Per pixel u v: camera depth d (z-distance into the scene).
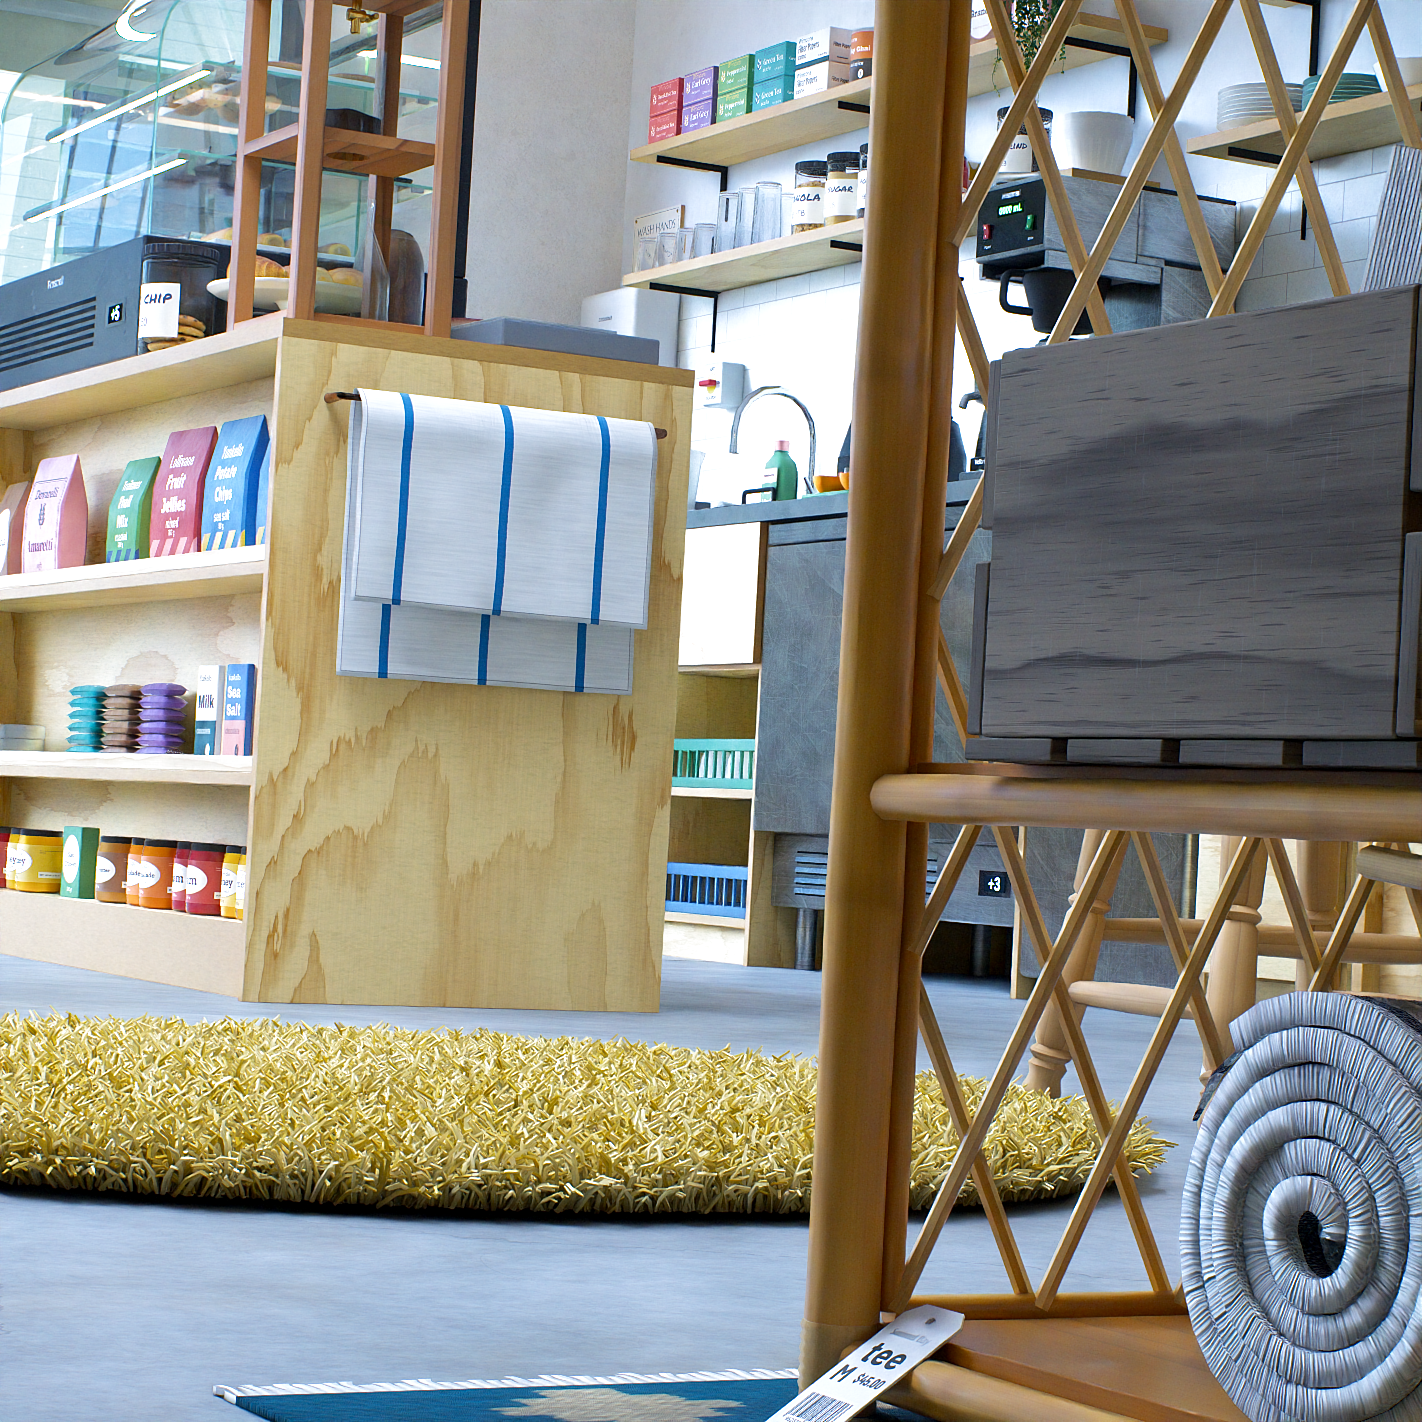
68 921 5.258
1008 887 6.053
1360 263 6.196
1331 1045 1.247
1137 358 1.349
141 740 5.250
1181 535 1.317
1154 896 1.614
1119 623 1.348
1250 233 1.631
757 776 6.739
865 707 1.520
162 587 5.014
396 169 4.863
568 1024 4.451
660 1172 2.267
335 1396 1.495
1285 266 6.382
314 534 4.600
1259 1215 1.277
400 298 5.193
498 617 4.701
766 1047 4.198
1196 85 6.670
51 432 5.861
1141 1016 5.559
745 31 8.242
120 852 5.185
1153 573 1.331
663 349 8.389
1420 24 6.108
